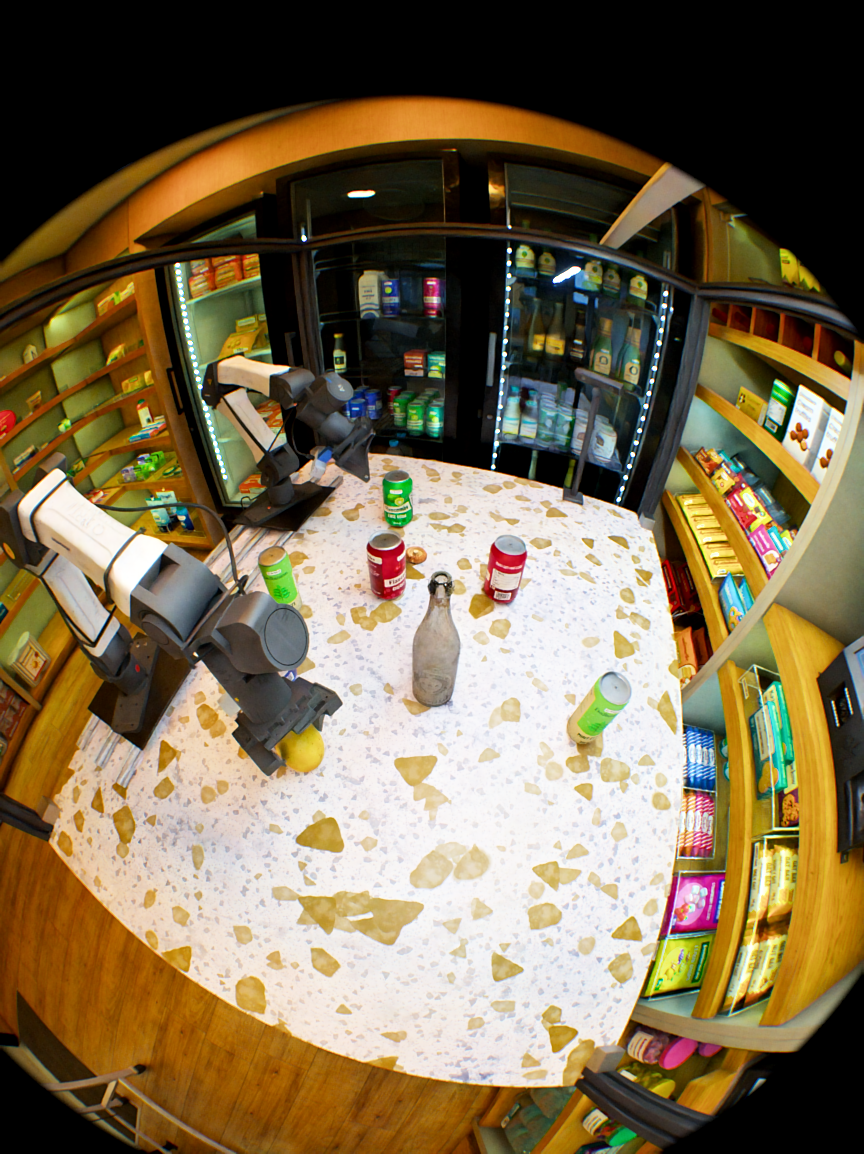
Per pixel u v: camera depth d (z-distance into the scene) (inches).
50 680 55.57
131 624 64.95
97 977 25.07
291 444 47.25
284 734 14.61
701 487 25.27
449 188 12.96
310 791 19.59
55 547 9.59
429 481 37.60
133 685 21.08
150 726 20.65
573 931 14.25
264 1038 25.34
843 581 10.20
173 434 49.61
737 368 17.41
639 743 20.25
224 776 19.98
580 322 28.03
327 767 20.41
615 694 16.66
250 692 14.04
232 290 33.26
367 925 15.30
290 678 22.62
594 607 26.82
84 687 56.07
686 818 22.17
